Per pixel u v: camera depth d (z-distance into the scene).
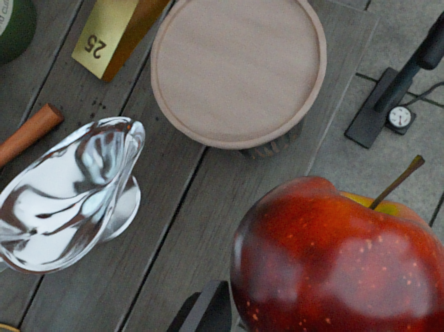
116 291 0.365
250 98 0.241
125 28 0.356
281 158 0.347
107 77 0.390
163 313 0.353
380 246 0.105
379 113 1.145
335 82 0.345
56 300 0.376
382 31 1.184
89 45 0.373
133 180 0.370
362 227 0.108
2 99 0.415
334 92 0.344
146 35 0.388
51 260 0.315
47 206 0.343
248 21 0.246
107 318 0.364
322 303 0.102
